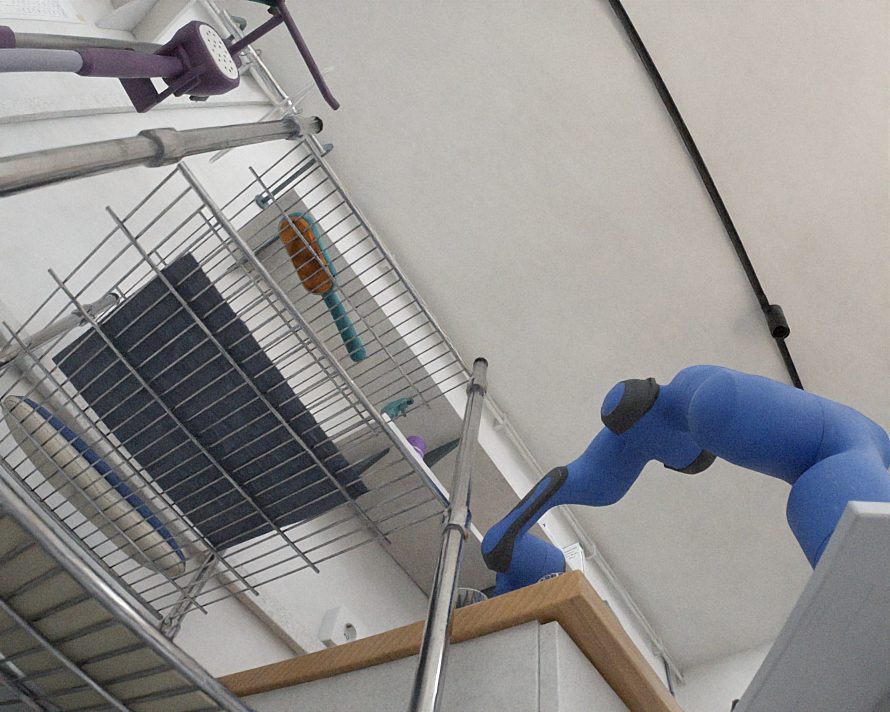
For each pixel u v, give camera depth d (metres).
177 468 0.577
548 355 2.321
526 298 2.224
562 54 1.815
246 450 0.549
